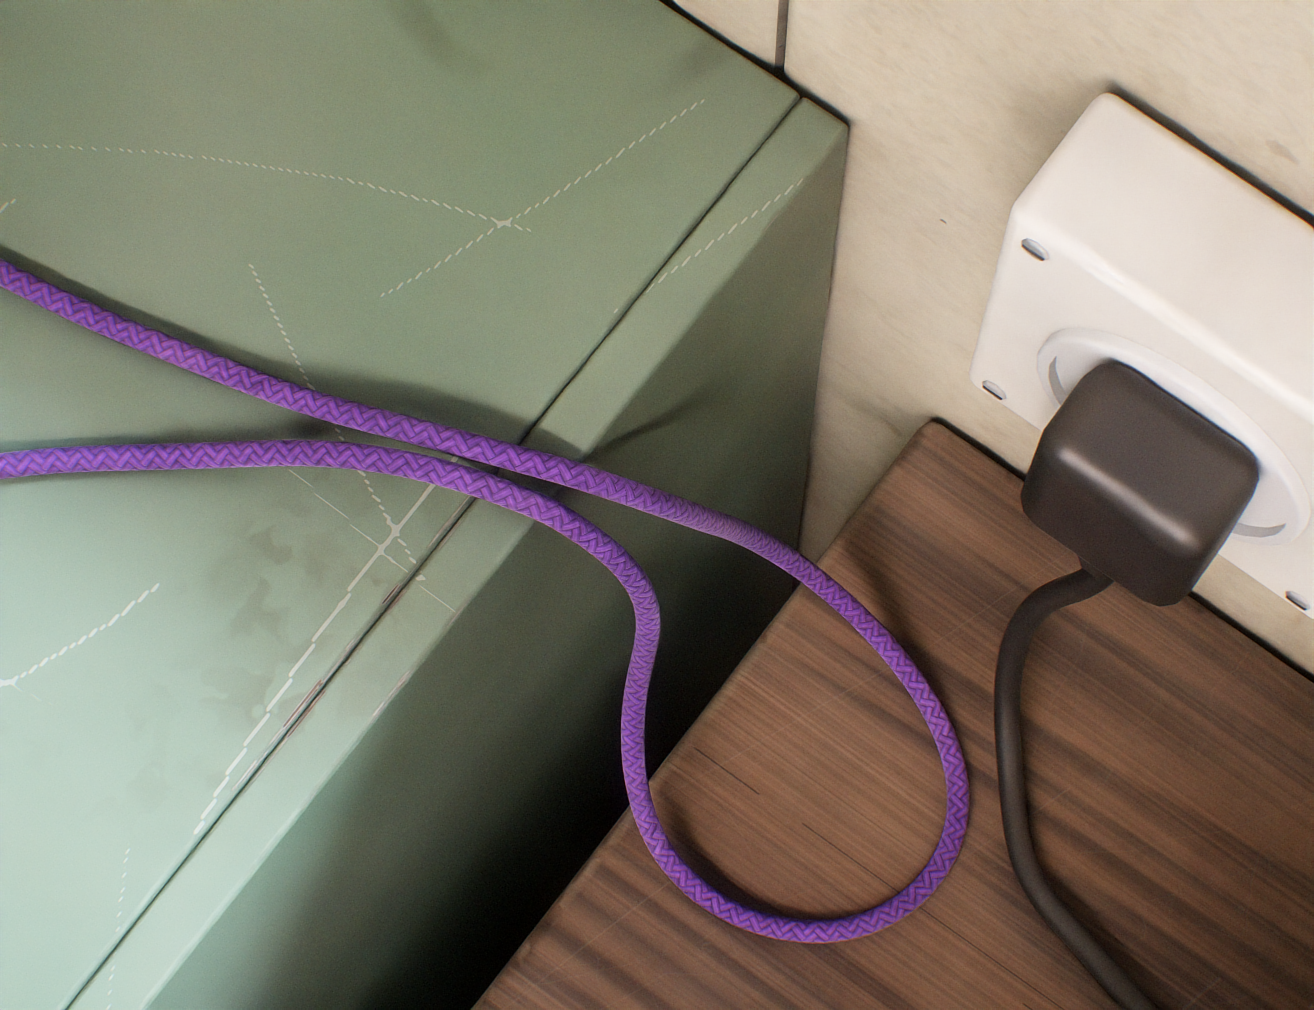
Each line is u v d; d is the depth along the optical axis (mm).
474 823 687
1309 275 479
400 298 567
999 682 644
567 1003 643
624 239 571
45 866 533
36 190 576
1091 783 658
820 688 666
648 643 594
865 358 692
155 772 538
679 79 582
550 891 853
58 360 564
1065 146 487
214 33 586
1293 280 479
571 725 717
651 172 575
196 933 529
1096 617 670
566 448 558
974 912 649
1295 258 480
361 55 584
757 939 648
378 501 555
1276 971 644
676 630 763
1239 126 479
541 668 643
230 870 532
